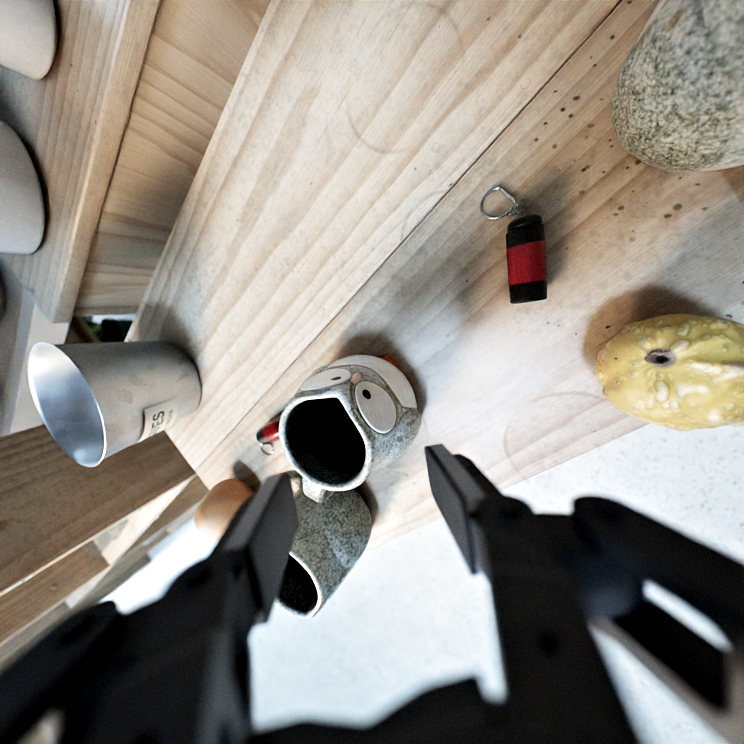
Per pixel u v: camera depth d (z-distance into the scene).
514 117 0.176
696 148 0.122
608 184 0.165
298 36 0.213
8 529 0.324
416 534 1.191
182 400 0.331
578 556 0.053
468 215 0.197
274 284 0.275
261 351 0.302
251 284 0.286
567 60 0.162
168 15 0.216
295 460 0.195
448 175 0.196
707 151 0.122
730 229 0.150
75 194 0.268
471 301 0.209
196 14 0.225
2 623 0.586
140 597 2.581
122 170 0.275
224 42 0.249
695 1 0.098
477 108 0.181
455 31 0.176
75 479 0.387
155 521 0.854
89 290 0.351
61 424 0.313
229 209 0.275
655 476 0.810
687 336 0.127
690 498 0.790
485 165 0.186
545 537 0.052
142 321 0.372
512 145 0.178
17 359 0.538
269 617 0.067
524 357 0.204
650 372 0.134
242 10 0.241
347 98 0.210
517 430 0.218
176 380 0.322
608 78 0.155
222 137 0.259
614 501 0.058
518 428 0.217
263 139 0.244
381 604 1.372
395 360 0.243
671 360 0.130
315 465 0.204
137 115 0.250
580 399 0.196
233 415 0.345
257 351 0.305
